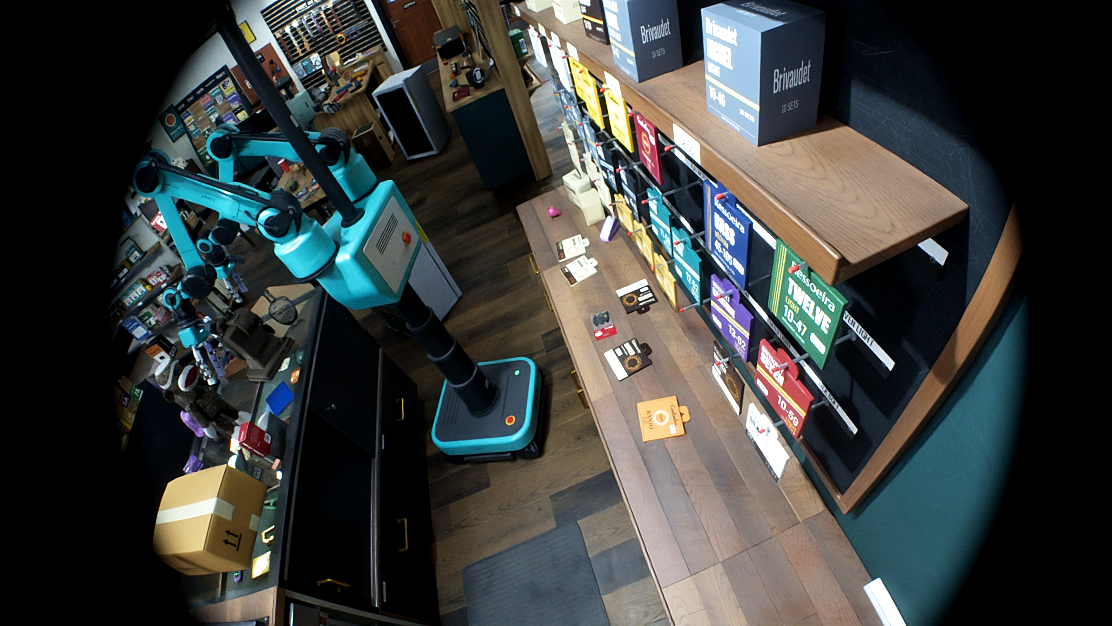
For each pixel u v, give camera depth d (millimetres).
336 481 1476
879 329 474
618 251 1491
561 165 3812
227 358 1676
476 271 3183
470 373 1871
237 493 1090
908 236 297
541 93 5094
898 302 427
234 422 2939
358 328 2057
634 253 1461
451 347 1747
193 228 6202
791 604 738
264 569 1285
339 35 6435
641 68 577
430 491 2136
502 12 3007
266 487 1203
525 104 3276
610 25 604
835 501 725
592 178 1370
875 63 333
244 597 993
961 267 328
